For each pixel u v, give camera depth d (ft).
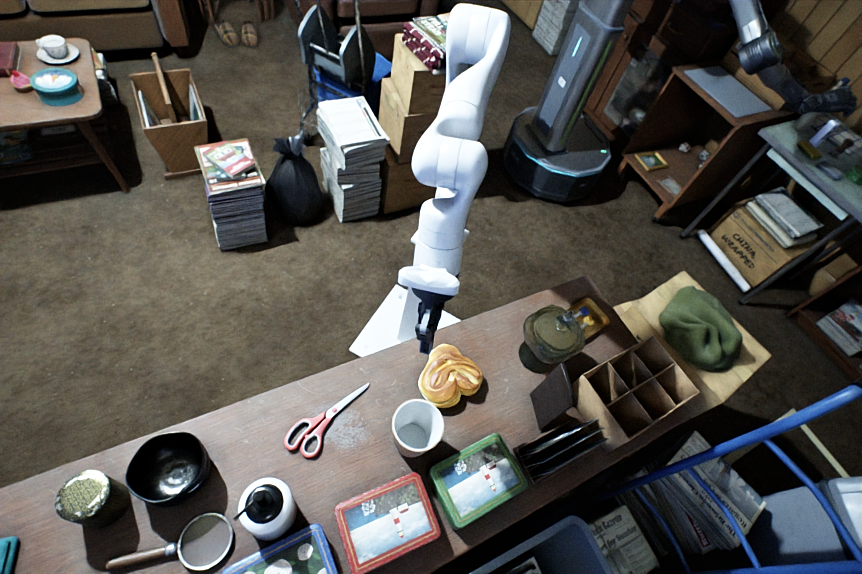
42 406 5.245
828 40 7.380
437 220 2.184
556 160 8.093
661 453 5.343
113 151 7.507
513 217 8.311
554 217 8.504
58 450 5.032
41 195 6.798
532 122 8.309
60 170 7.109
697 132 9.728
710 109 9.064
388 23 9.396
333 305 6.656
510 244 7.933
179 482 2.813
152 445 2.754
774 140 6.787
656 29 8.422
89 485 2.501
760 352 4.365
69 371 5.506
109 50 8.379
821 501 3.136
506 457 3.139
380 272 7.123
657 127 8.678
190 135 6.966
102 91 7.825
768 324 7.983
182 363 5.802
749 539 4.934
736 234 8.424
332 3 8.643
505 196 8.580
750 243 8.243
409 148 6.848
